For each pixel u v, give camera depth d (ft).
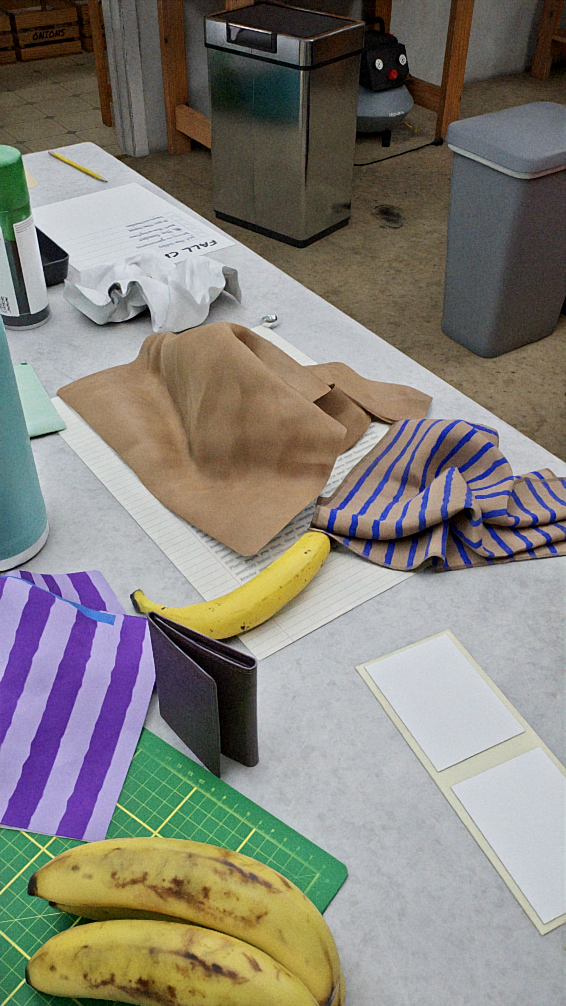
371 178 11.072
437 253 9.476
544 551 2.512
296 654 2.228
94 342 3.365
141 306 3.485
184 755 1.994
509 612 2.342
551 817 1.892
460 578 2.436
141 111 11.218
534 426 7.101
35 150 11.677
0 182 3.054
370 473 2.768
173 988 1.422
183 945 1.449
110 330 3.434
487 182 6.945
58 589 2.282
